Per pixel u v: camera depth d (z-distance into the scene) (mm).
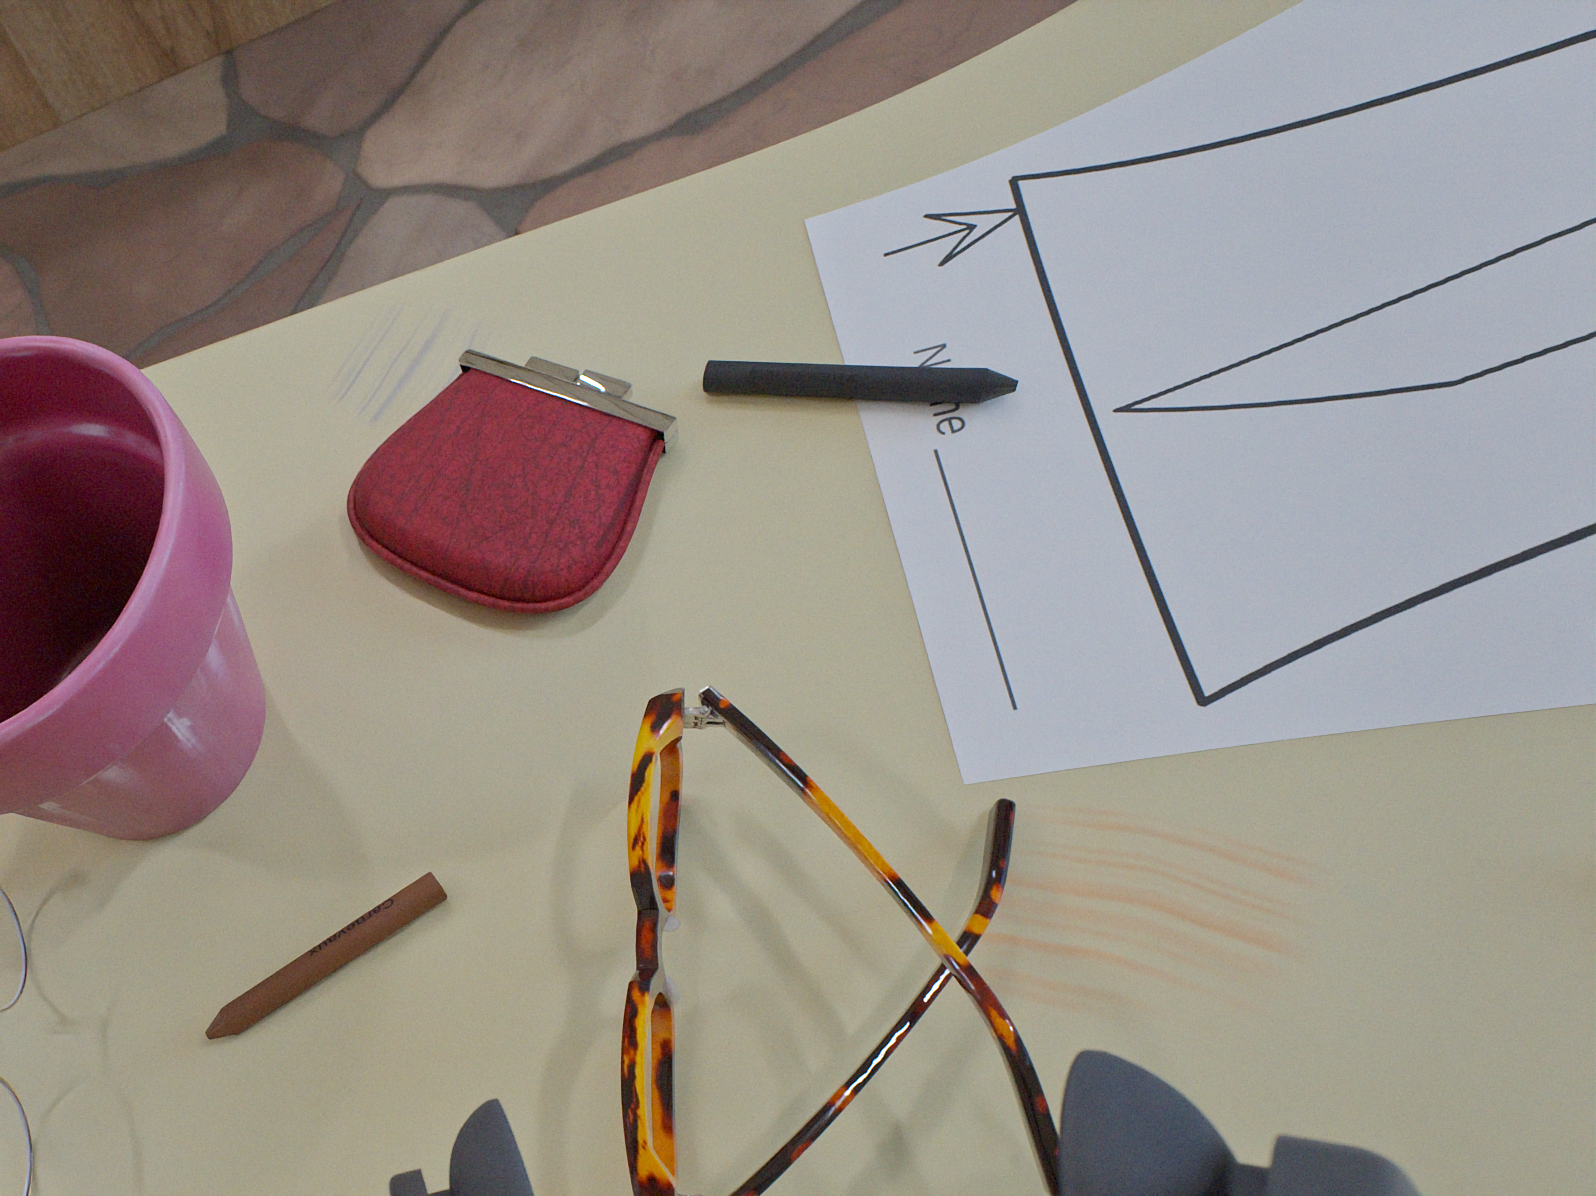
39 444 357
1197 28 360
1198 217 338
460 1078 329
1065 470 325
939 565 329
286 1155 340
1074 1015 278
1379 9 344
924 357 353
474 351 404
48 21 1410
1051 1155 238
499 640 375
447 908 348
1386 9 343
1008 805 293
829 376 352
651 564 364
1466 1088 255
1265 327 321
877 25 1086
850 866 310
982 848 299
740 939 314
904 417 349
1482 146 322
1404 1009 261
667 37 1182
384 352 438
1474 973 261
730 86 1128
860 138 390
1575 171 314
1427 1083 257
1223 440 313
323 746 386
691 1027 310
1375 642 286
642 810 292
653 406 384
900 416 349
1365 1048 260
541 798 350
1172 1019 271
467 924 344
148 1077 367
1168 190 344
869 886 306
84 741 287
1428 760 275
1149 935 278
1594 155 314
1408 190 323
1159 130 352
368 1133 333
